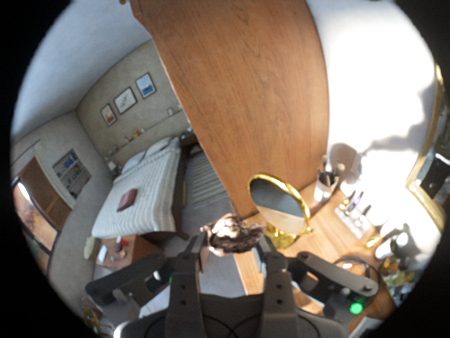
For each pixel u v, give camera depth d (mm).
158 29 127
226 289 673
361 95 180
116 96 1848
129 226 887
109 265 540
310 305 131
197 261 63
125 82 1789
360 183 271
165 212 1015
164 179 1352
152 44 1583
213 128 260
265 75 227
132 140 2368
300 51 208
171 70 180
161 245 1166
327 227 302
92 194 1655
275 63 217
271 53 203
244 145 299
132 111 2159
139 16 98
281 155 346
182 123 2547
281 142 323
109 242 795
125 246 747
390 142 137
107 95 1735
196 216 1423
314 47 204
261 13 148
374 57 90
